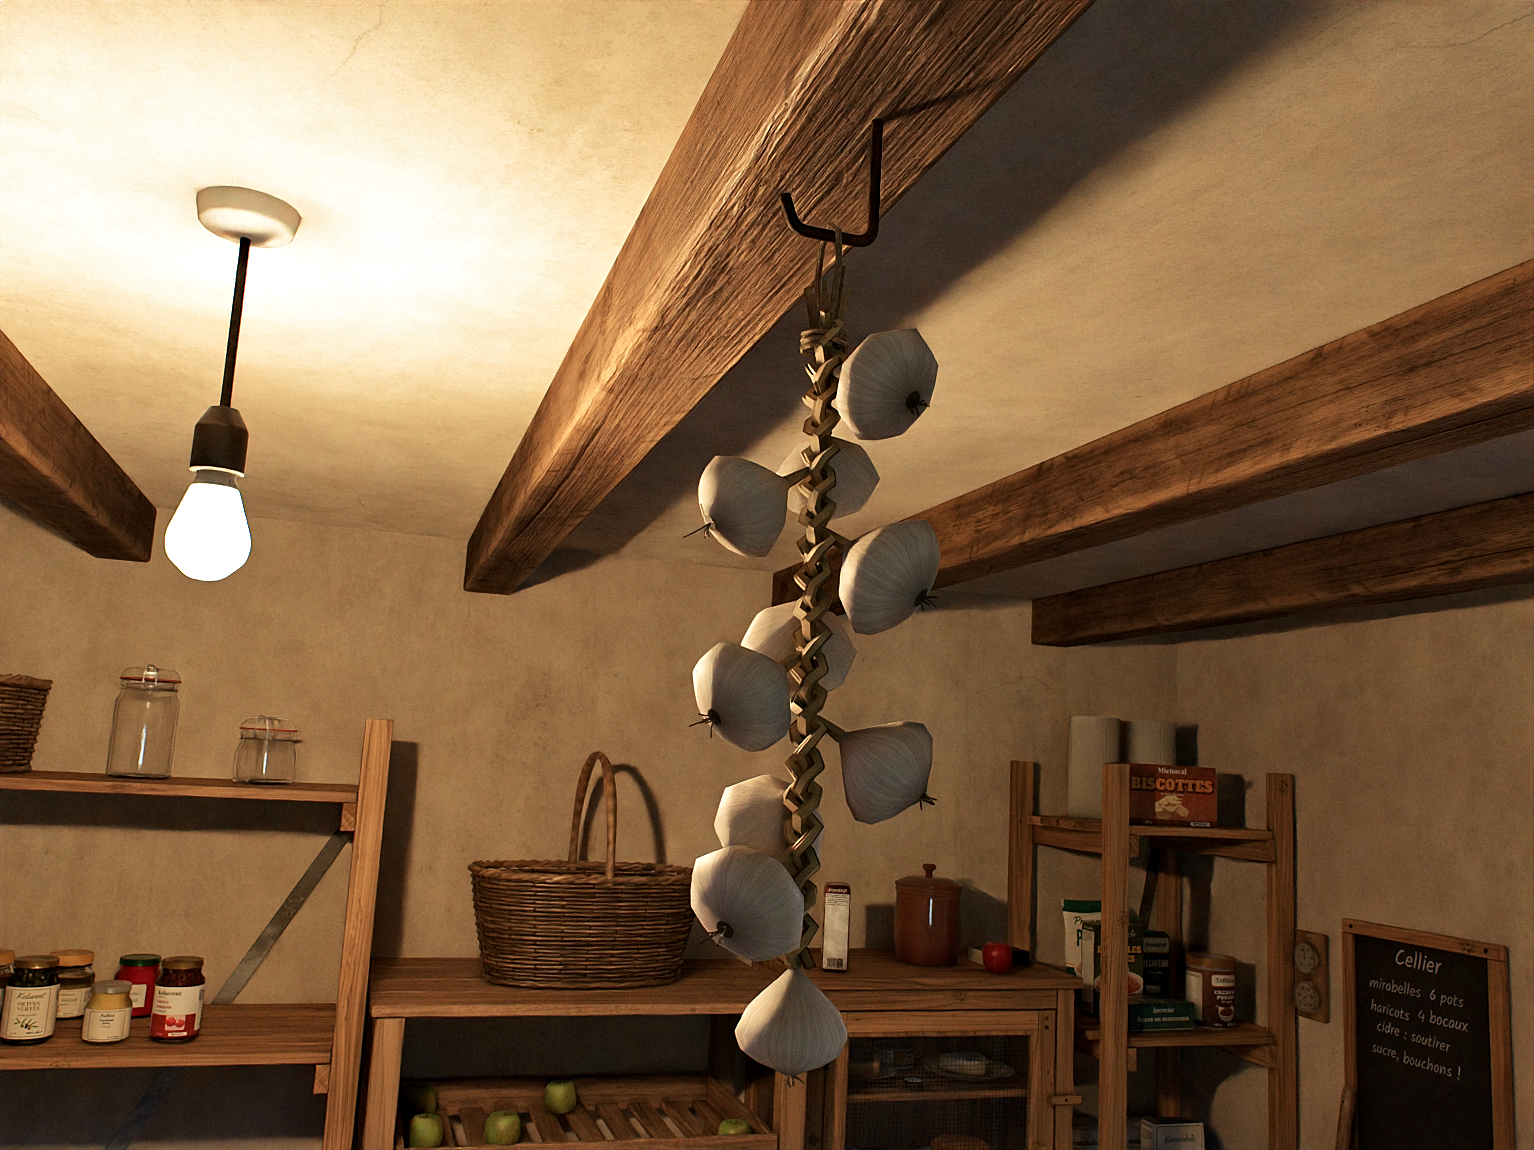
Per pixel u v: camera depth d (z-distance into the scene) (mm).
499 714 2465
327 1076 1917
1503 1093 2016
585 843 2486
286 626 2361
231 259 1094
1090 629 2624
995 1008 2339
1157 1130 2561
